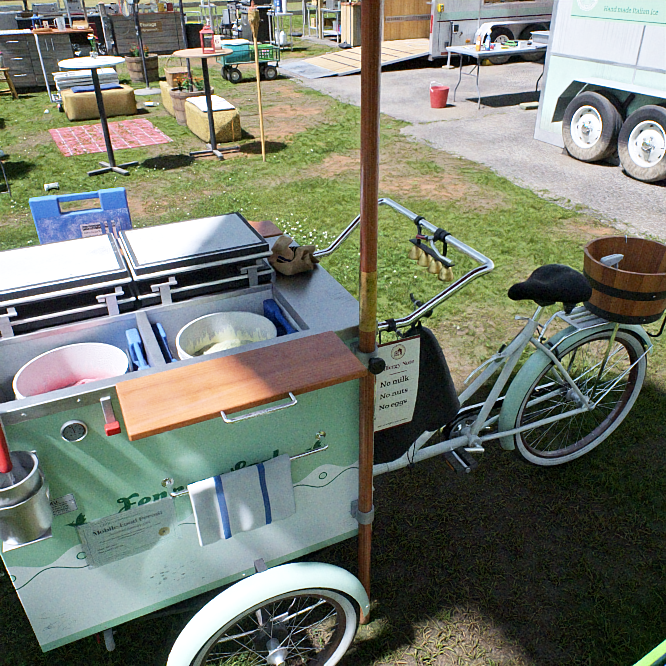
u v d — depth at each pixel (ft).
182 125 26.784
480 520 7.762
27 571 4.647
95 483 4.530
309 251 5.739
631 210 16.971
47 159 22.536
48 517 4.119
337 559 7.298
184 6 61.730
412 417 5.786
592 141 20.583
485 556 7.296
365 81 3.797
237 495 4.889
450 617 6.631
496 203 17.649
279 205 17.727
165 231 5.630
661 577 6.971
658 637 6.373
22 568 4.615
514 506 7.949
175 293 5.212
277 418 4.956
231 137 24.089
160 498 4.845
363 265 4.434
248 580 4.998
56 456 4.292
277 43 46.926
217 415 3.926
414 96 31.406
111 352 4.942
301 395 4.947
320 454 5.346
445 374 5.776
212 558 5.396
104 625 5.237
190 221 5.836
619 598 6.789
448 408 5.972
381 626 6.556
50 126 26.828
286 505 5.169
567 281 6.701
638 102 19.319
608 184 18.913
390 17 43.257
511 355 7.194
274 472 4.941
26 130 26.556
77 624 5.105
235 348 4.579
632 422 9.289
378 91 3.835
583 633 6.447
